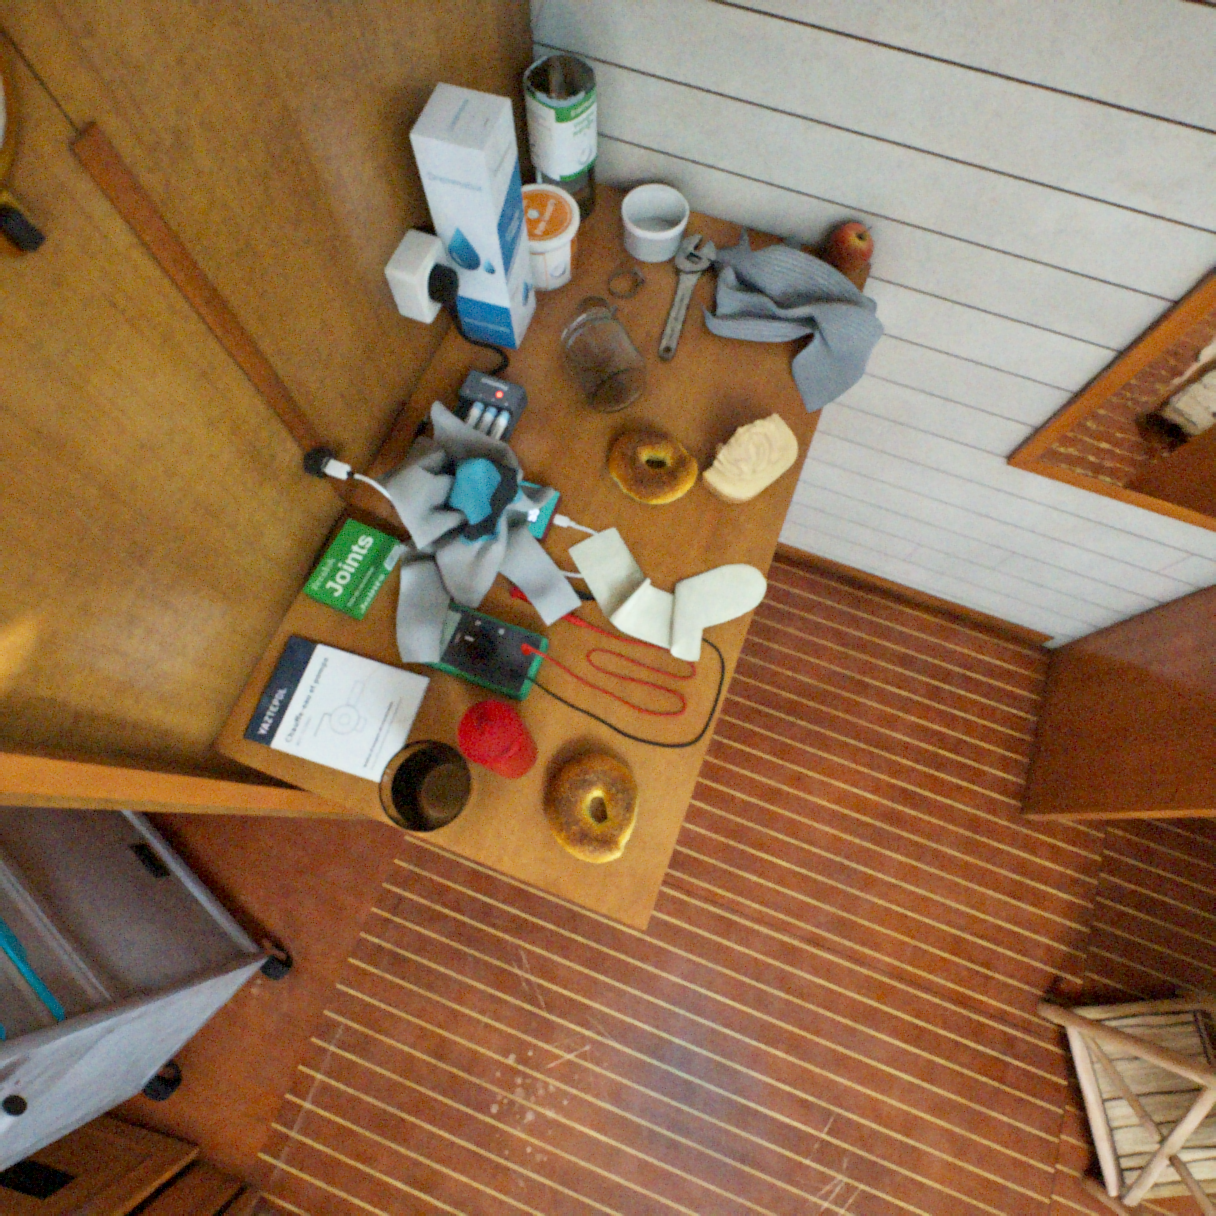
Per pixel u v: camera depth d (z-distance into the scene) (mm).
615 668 724
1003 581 1484
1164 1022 1367
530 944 1456
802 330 834
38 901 1005
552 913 1475
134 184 409
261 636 711
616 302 877
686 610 729
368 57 560
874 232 861
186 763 667
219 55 435
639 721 706
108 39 370
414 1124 1351
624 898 653
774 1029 1411
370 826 1528
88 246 400
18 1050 784
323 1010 1412
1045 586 1442
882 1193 1325
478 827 672
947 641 1680
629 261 898
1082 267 805
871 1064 1393
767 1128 1356
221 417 548
